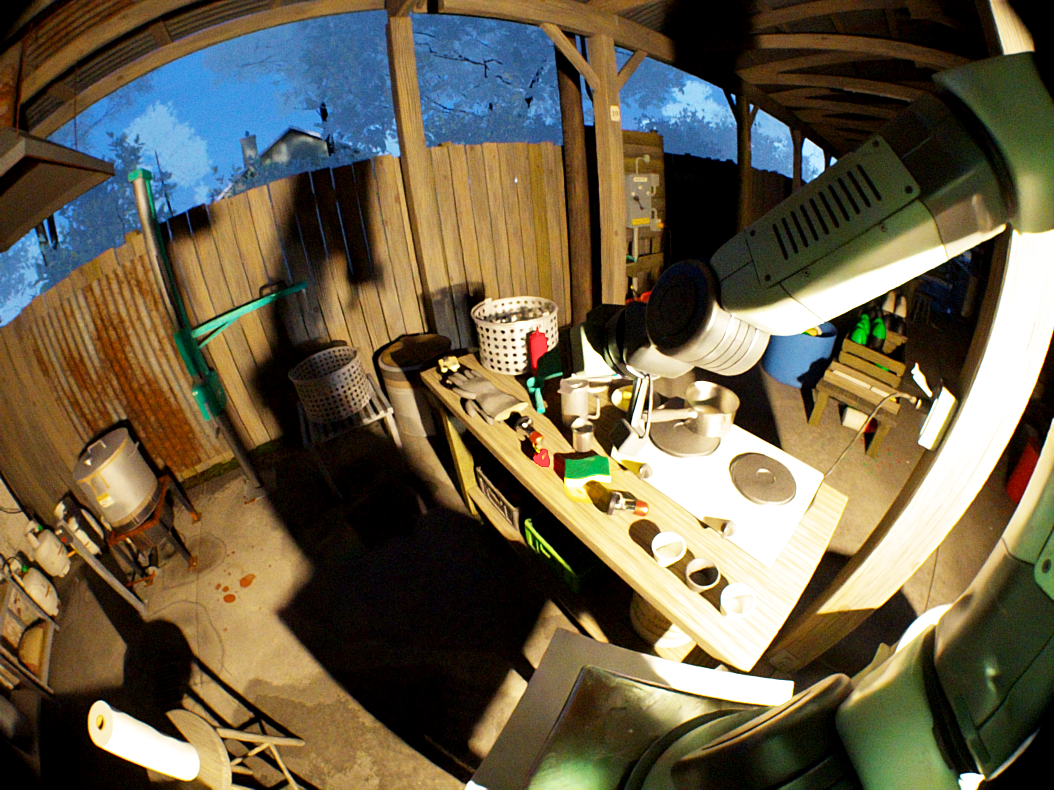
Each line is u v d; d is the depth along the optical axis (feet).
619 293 9.037
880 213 0.328
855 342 5.934
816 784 0.176
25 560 2.371
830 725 0.245
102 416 4.663
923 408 1.429
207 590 4.225
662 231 11.720
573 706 0.817
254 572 4.681
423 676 3.478
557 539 4.394
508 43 14.734
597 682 0.874
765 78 8.613
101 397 4.562
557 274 10.701
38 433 3.407
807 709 0.287
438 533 5.436
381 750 2.606
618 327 0.991
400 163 6.968
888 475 4.723
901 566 1.548
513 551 5.057
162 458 5.926
